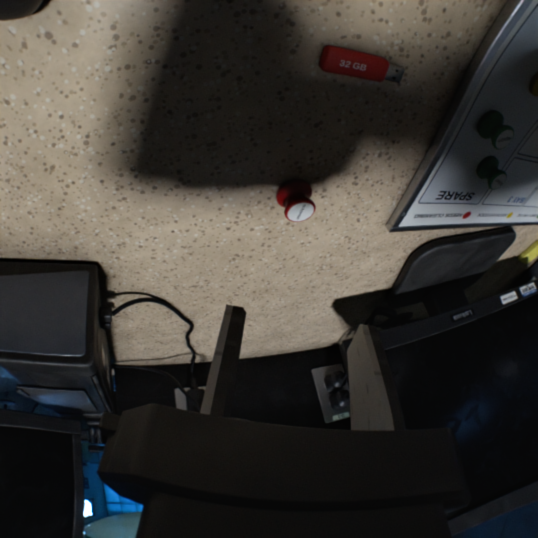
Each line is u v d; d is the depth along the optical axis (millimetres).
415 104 197
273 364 618
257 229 289
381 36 148
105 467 69
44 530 248
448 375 371
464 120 201
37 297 230
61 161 179
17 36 108
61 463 291
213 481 64
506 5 133
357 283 429
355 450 75
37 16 104
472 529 3378
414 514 60
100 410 387
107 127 171
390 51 158
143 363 536
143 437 70
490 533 3183
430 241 374
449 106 199
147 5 114
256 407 561
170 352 510
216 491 62
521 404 341
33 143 159
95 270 269
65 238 241
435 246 362
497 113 190
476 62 158
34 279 237
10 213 198
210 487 63
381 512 61
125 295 336
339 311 503
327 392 602
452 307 453
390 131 218
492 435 324
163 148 196
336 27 142
